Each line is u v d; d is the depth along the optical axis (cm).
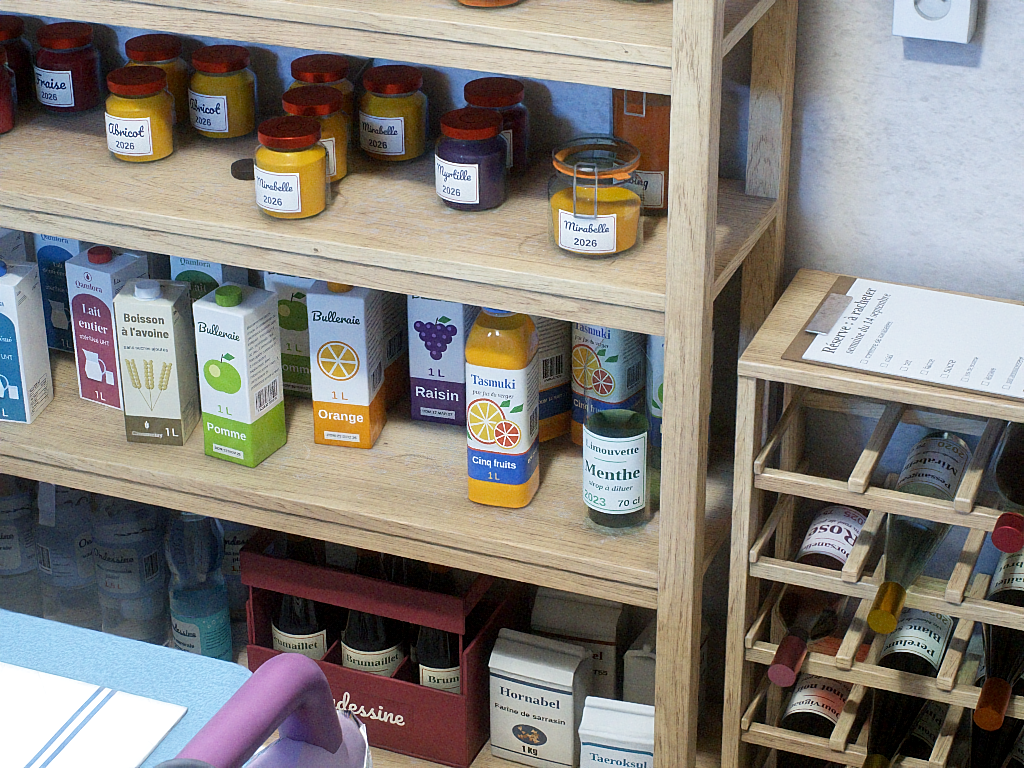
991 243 240.1
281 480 254.2
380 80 248.9
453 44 217.4
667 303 220.2
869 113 238.8
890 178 241.2
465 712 264.4
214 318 249.6
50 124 264.8
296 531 252.7
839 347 228.9
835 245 247.2
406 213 239.5
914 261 244.4
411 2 221.6
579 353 254.6
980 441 236.8
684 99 209.8
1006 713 235.8
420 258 229.5
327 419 259.7
